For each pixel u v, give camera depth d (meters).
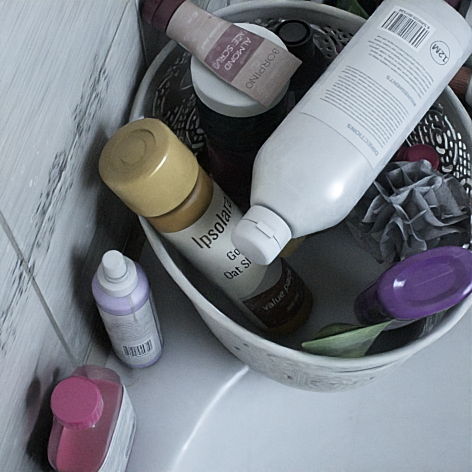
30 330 0.656
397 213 0.736
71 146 0.655
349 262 0.857
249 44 0.729
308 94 0.692
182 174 0.669
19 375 0.655
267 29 0.745
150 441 0.799
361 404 0.889
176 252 0.842
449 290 0.655
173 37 0.728
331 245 0.863
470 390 0.867
